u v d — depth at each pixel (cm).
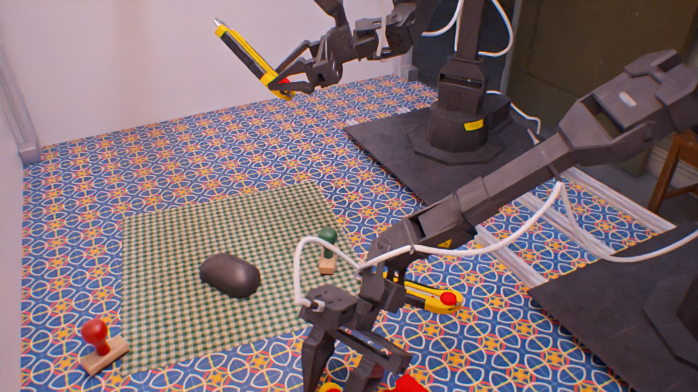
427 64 390.8
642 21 233.1
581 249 91.0
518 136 120.1
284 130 130.8
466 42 105.6
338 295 57.9
